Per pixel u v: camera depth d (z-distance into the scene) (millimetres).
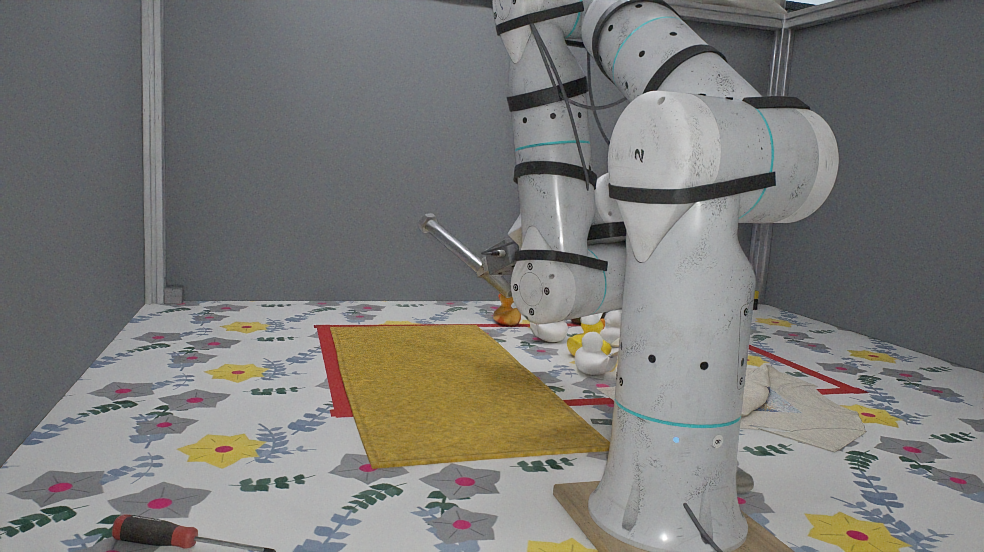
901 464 955
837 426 1083
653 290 667
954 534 770
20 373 858
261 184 1725
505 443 940
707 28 1981
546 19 916
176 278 1705
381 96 1770
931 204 1584
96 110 1197
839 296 1839
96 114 1197
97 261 1218
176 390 1085
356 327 1531
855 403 1210
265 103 1699
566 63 945
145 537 653
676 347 660
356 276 1821
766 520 777
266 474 820
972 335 1486
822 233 1899
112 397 1040
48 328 961
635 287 687
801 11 1930
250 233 1735
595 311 1004
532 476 855
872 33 1748
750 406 1117
